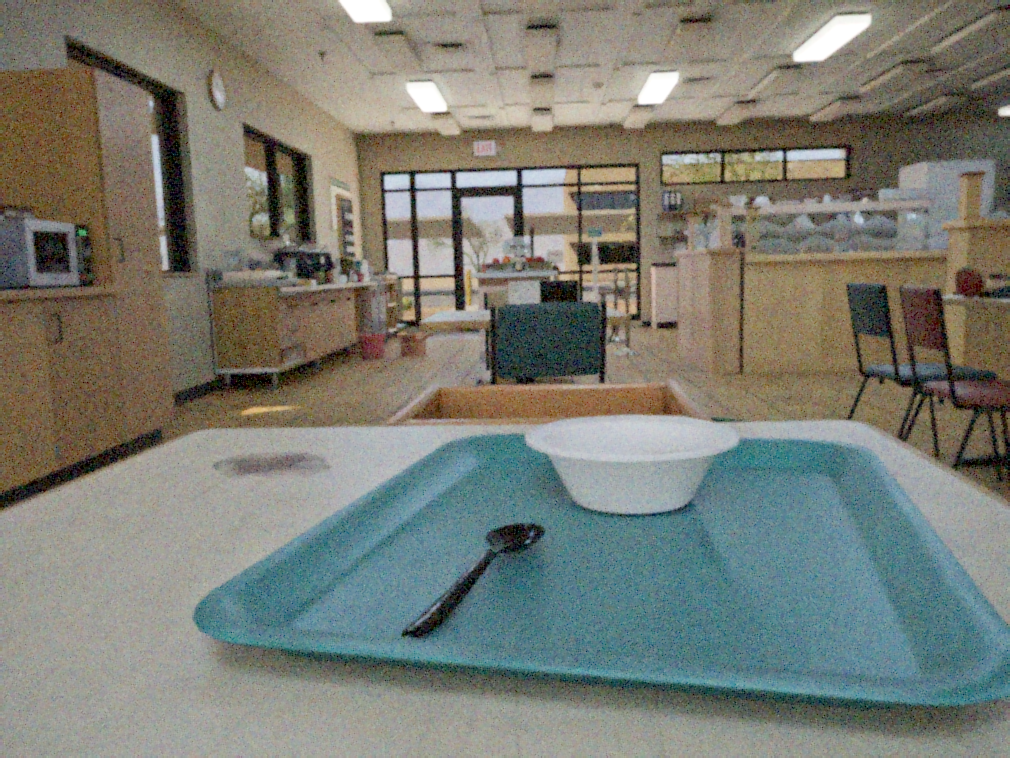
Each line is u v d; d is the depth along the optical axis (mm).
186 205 6755
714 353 7252
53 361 3759
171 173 6675
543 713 335
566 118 12000
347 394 6687
